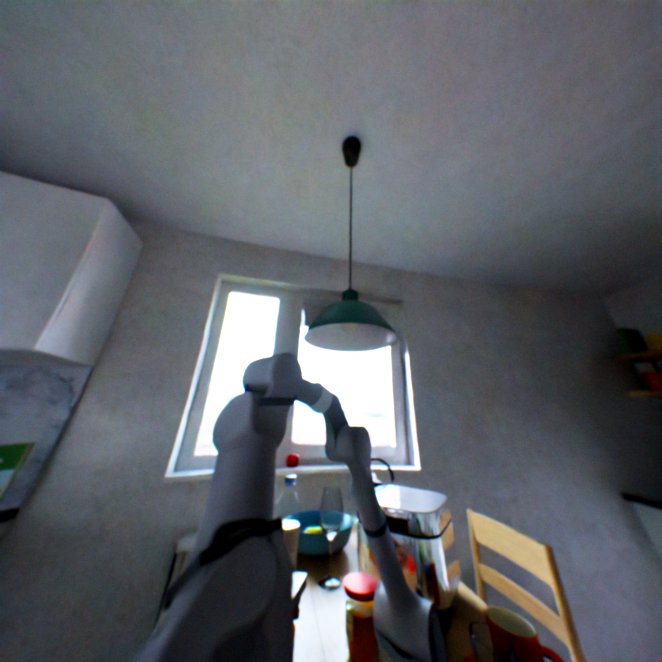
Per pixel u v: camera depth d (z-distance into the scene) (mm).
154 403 1475
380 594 568
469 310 2259
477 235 1867
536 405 2065
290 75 1090
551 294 2550
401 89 1120
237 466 277
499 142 1309
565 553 1731
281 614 214
